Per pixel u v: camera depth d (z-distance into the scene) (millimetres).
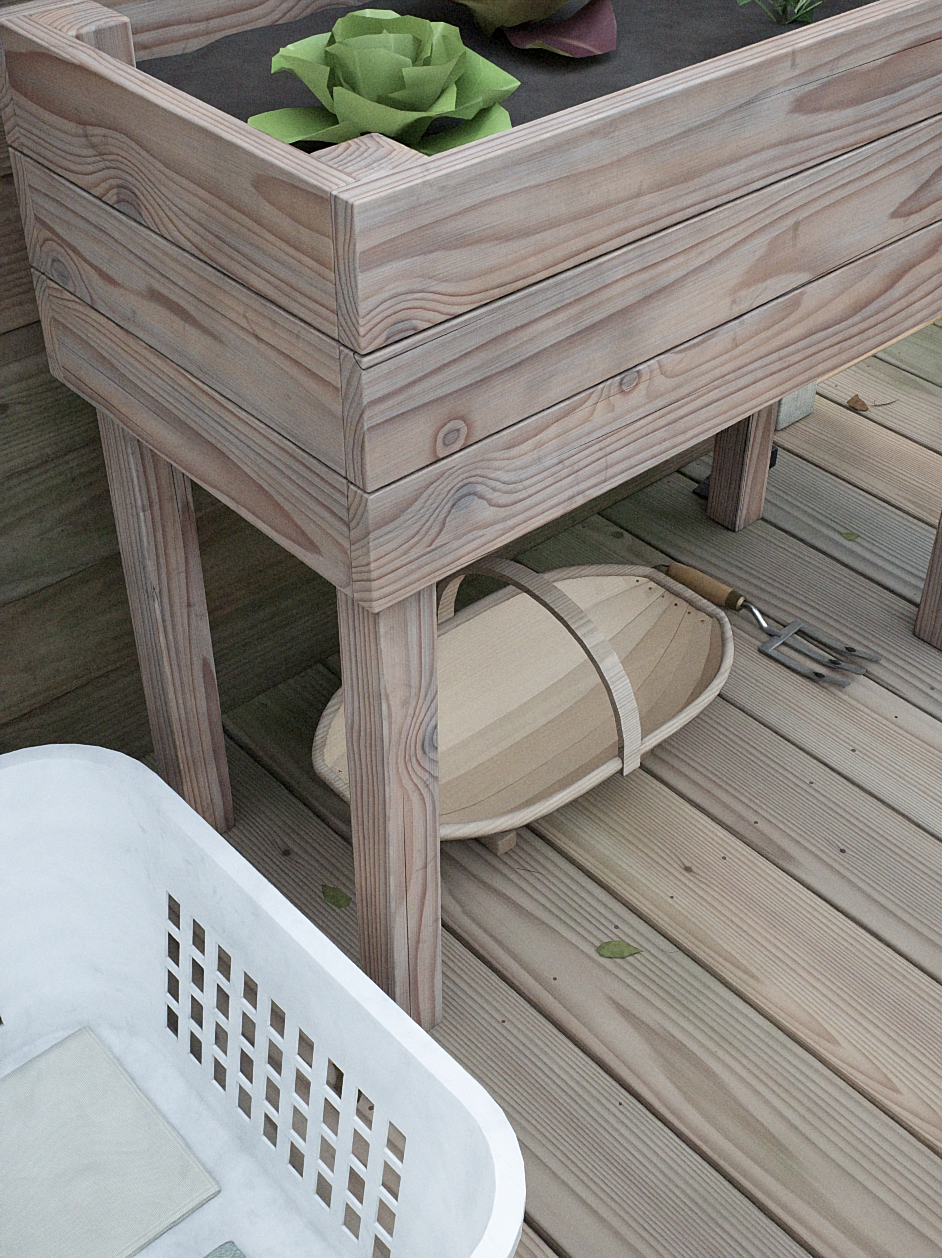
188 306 1018
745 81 999
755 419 1837
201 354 1032
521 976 1409
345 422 931
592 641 1430
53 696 1500
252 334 970
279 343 950
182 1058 1307
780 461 2059
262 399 995
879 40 1075
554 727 1631
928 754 1633
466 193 881
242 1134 1262
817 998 1392
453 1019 1373
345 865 1511
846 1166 1263
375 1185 1116
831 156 1102
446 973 1412
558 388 1020
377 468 940
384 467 944
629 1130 1288
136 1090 1298
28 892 1282
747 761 1625
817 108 1064
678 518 1961
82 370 1188
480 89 1015
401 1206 1097
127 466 1255
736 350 1138
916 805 1576
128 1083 1302
